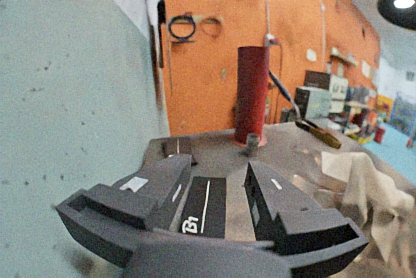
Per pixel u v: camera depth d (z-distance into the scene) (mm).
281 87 613
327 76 1173
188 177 121
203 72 1308
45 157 66
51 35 54
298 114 573
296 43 1308
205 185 230
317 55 1423
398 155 1219
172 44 1120
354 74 1712
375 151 1523
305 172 248
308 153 307
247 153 312
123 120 255
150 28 595
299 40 1292
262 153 321
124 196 52
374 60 1660
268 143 361
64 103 92
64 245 57
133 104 329
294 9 1079
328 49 1397
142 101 428
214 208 188
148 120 500
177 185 86
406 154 1146
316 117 1187
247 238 150
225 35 1167
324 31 1250
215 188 223
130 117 300
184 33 1091
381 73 2740
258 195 79
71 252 60
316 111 1150
